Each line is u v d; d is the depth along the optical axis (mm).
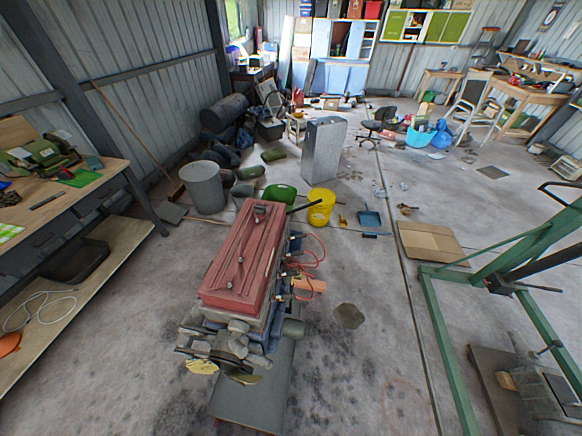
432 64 5543
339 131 2523
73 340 1507
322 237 2247
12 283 1622
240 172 2888
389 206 2634
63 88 1661
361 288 1837
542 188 1163
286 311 979
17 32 1427
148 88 2550
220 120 3332
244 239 705
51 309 1480
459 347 1523
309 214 2277
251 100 4691
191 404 1275
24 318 1434
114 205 2300
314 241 2206
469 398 1320
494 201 2746
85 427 1196
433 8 4593
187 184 2118
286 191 2494
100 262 1737
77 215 1346
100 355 1446
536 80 4064
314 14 5309
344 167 3284
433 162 3451
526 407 1158
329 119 2497
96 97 2002
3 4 1323
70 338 1516
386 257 2077
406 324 1630
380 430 1211
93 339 1514
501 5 4620
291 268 858
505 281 1453
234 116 3758
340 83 5782
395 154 3624
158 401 1282
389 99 5995
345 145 3836
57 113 1733
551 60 3727
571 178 3076
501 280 1458
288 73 6331
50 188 1339
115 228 2036
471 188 2946
